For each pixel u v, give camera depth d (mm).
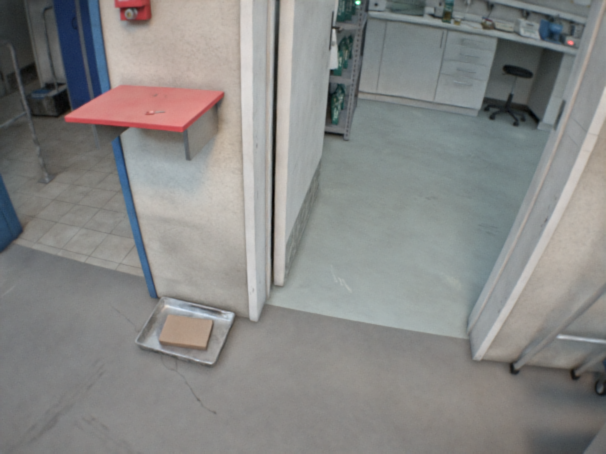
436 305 1771
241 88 1059
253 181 1235
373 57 3722
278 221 1600
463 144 3272
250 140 1150
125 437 1196
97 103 1001
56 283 1748
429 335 1630
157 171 1308
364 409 1348
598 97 856
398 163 2897
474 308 1635
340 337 1611
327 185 2586
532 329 1374
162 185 1339
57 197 2344
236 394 1376
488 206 2485
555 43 3411
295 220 1835
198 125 1018
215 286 1596
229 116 1131
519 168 2980
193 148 1014
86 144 2972
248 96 1069
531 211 1220
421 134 3379
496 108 3968
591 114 889
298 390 1403
